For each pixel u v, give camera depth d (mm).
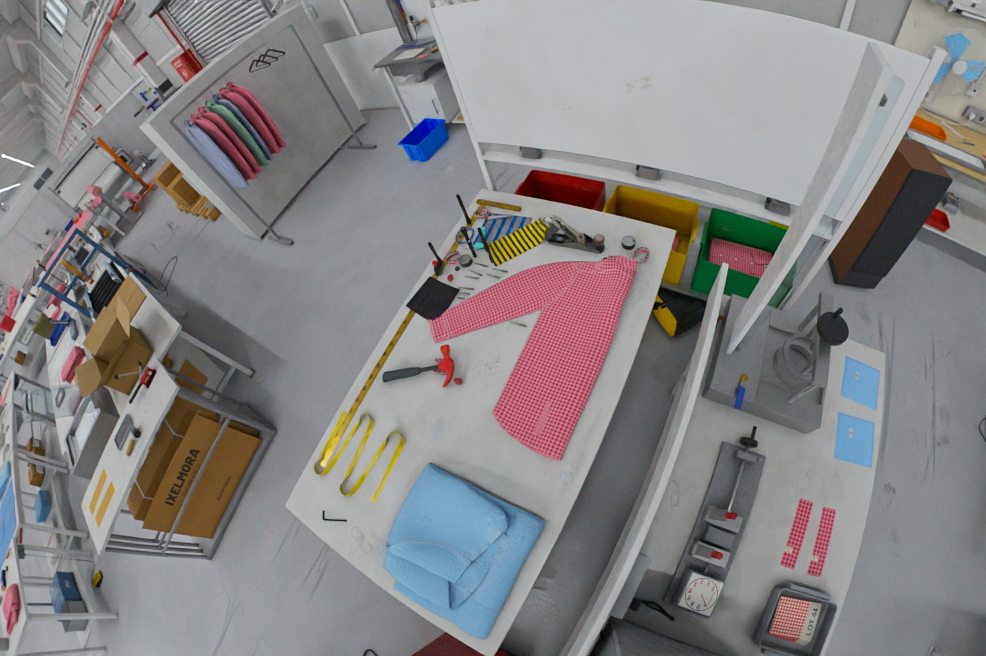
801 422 844
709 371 1051
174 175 4312
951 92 1168
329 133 3788
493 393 1221
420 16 2835
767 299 718
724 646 693
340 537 1100
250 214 3328
